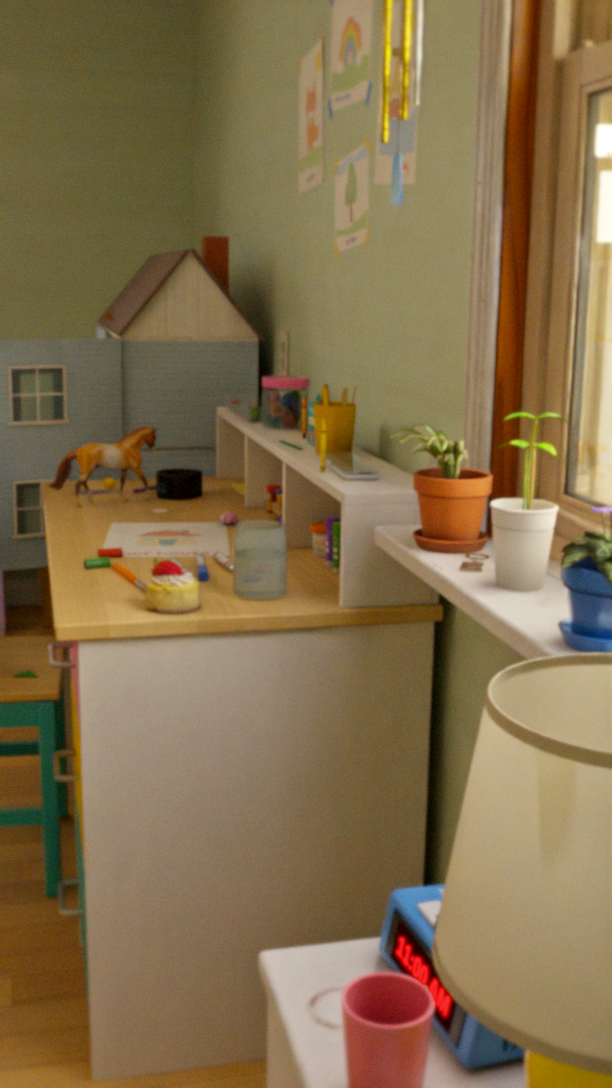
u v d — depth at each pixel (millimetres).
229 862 1714
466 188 1595
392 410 1957
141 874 1686
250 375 2851
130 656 1611
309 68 2419
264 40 2849
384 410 2001
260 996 1775
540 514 1271
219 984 1754
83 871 1743
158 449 2839
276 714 1679
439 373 1728
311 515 2035
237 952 1749
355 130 2109
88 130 3977
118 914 1691
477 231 1521
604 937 591
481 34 1478
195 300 2782
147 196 4069
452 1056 890
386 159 1935
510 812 624
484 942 637
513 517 1274
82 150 3987
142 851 1678
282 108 2682
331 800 1730
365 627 1682
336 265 2271
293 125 2581
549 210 1439
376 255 2012
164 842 1683
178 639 1621
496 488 1552
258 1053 1796
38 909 2221
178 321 2783
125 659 1610
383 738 1727
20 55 3876
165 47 3975
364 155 2058
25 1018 1891
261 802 1704
